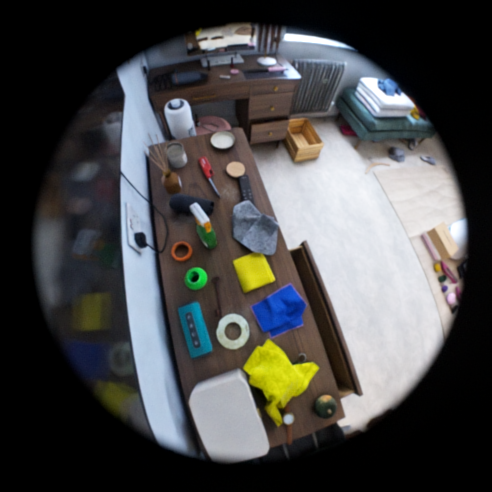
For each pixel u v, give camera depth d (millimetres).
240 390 489
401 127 1846
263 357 598
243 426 456
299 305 644
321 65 1568
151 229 763
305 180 1918
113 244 348
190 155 887
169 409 469
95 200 315
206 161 851
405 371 1327
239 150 913
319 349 626
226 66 1344
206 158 885
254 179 856
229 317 640
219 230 760
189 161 874
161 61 1311
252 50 1434
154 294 628
